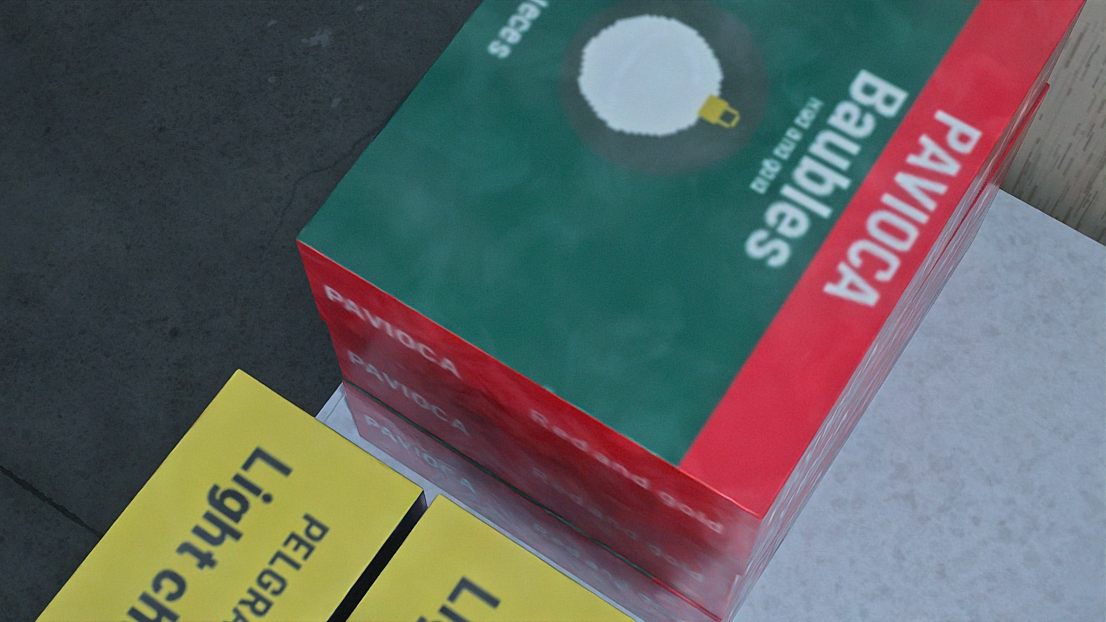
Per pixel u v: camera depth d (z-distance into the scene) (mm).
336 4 2112
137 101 2057
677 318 502
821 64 537
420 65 2077
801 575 656
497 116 530
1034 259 709
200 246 1979
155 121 2046
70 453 1878
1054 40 541
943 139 526
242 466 516
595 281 507
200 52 2085
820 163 523
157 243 1981
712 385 494
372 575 514
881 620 649
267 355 1925
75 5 2112
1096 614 650
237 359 1923
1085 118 683
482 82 535
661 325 501
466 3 2113
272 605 499
